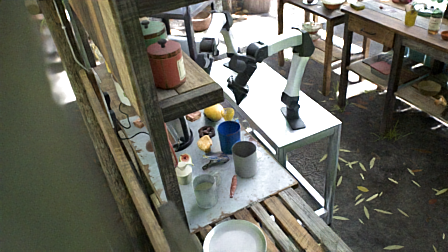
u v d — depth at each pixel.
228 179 1.544
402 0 2.733
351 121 3.107
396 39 2.478
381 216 2.319
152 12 0.891
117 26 0.910
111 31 0.983
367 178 2.582
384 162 2.692
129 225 2.051
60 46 1.442
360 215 2.338
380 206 2.381
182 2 0.914
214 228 1.285
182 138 1.680
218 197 1.470
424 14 2.540
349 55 2.984
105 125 1.186
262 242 1.232
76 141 0.061
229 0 5.213
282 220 1.319
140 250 2.181
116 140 1.118
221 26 1.993
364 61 3.071
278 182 1.507
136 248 2.171
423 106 2.512
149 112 1.020
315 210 2.399
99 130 1.685
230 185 1.516
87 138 3.230
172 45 1.086
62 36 1.421
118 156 1.058
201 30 4.913
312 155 2.815
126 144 2.620
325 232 1.265
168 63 1.062
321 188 2.544
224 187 1.510
